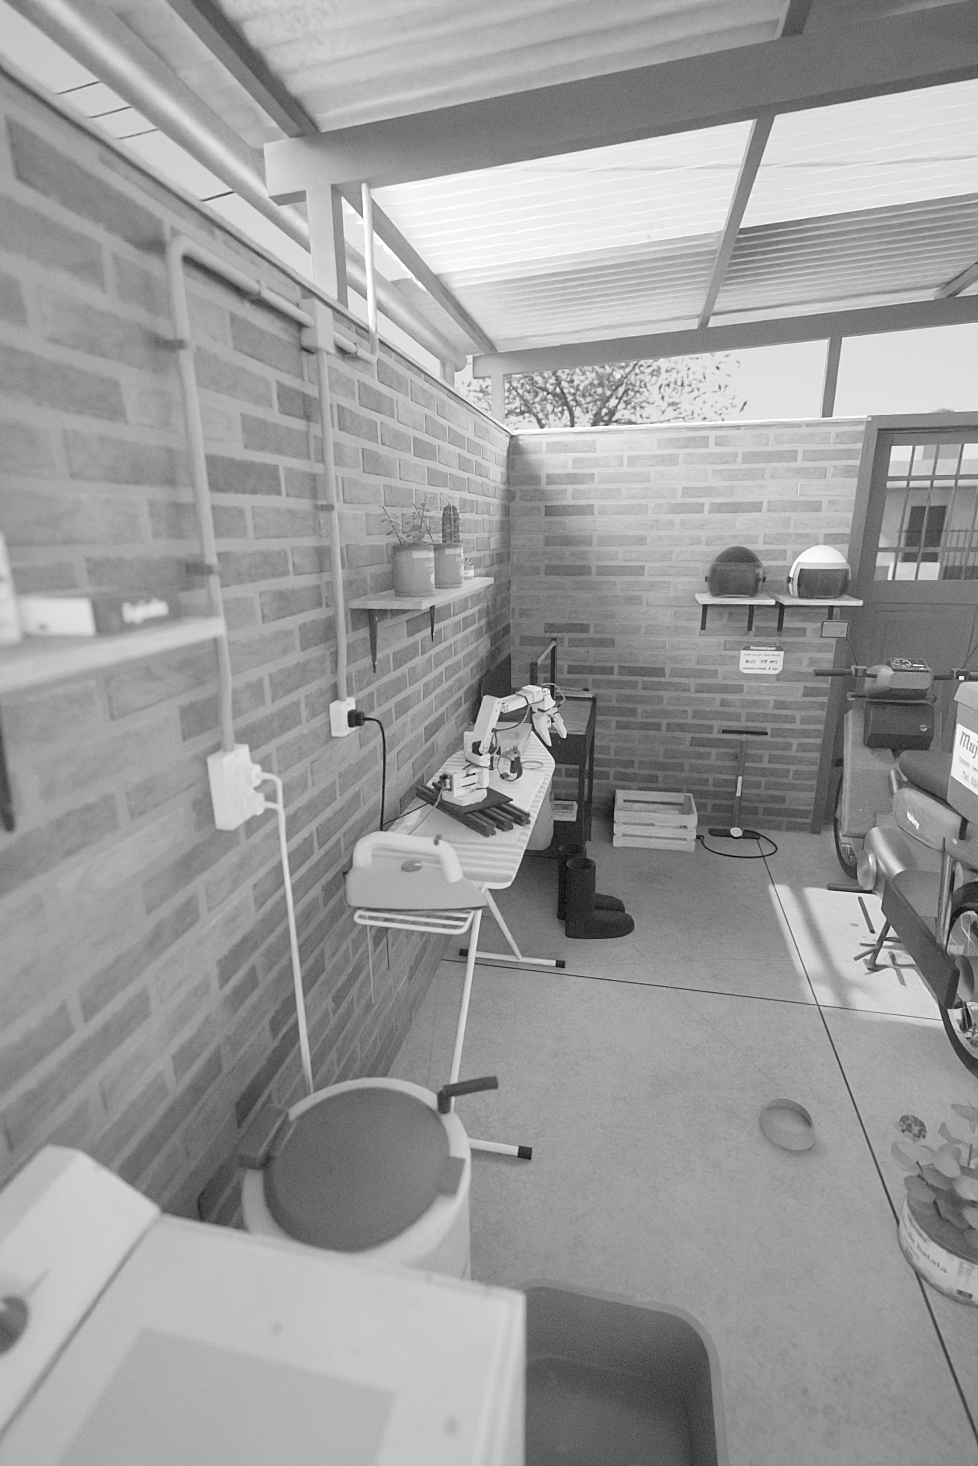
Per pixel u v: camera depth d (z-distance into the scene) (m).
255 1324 0.620
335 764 1.565
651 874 3.216
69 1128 0.853
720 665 3.478
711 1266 1.507
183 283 0.981
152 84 1.278
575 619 3.565
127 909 0.933
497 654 3.334
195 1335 0.612
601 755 3.745
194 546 1.036
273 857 1.316
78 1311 0.634
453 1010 2.320
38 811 0.786
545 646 3.639
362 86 1.429
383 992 1.972
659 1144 1.807
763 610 3.362
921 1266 1.477
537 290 2.677
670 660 3.520
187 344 0.940
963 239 2.424
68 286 0.789
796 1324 1.396
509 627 3.617
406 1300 0.638
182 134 1.410
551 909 2.929
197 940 1.087
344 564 1.555
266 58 1.324
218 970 1.151
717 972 2.503
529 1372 1.318
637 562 3.421
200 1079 1.118
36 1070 0.801
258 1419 0.553
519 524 3.486
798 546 3.249
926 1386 1.293
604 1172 1.730
